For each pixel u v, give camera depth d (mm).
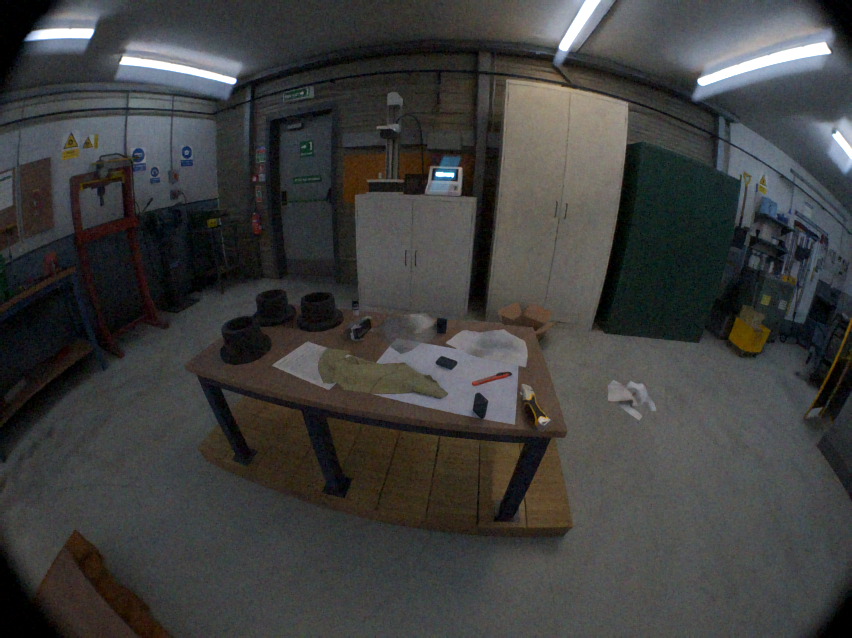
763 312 2132
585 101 1652
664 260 2052
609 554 737
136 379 1348
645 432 1307
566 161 1890
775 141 1487
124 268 1843
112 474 694
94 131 1009
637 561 679
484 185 2653
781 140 1368
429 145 2428
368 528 875
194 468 932
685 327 2258
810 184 1511
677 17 763
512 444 1169
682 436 1236
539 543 827
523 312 2467
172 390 1352
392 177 2321
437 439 1188
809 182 1527
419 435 1204
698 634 298
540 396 736
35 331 801
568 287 2310
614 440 1280
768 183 1844
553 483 973
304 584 631
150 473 810
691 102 1773
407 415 658
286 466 971
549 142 1850
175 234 2228
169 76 1453
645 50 1343
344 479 956
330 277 3485
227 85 2192
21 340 632
